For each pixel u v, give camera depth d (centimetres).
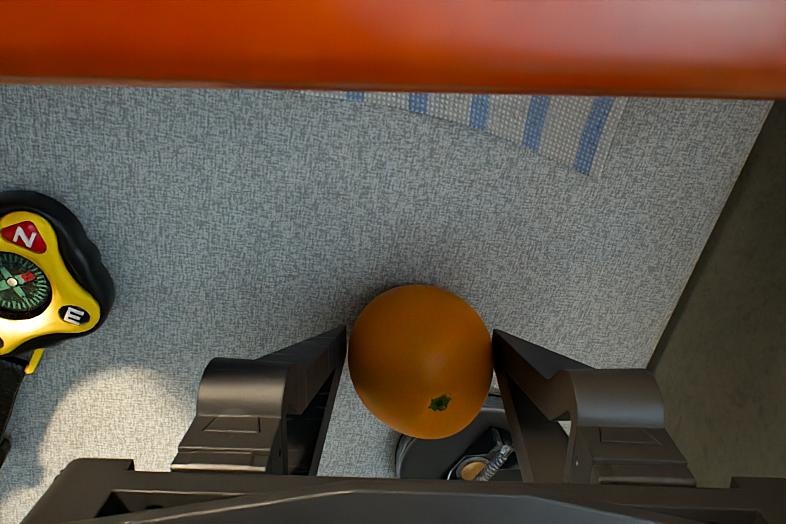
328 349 18.6
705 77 8.5
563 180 21.3
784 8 8.0
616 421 13.8
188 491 11.9
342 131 19.5
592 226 22.3
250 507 10.1
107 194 19.6
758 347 27.4
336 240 21.4
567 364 17.2
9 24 7.2
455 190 21.0
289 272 21.8
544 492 10.1
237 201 20.3
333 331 20.5
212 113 18.8
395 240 21.6
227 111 18.8
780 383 26.1
